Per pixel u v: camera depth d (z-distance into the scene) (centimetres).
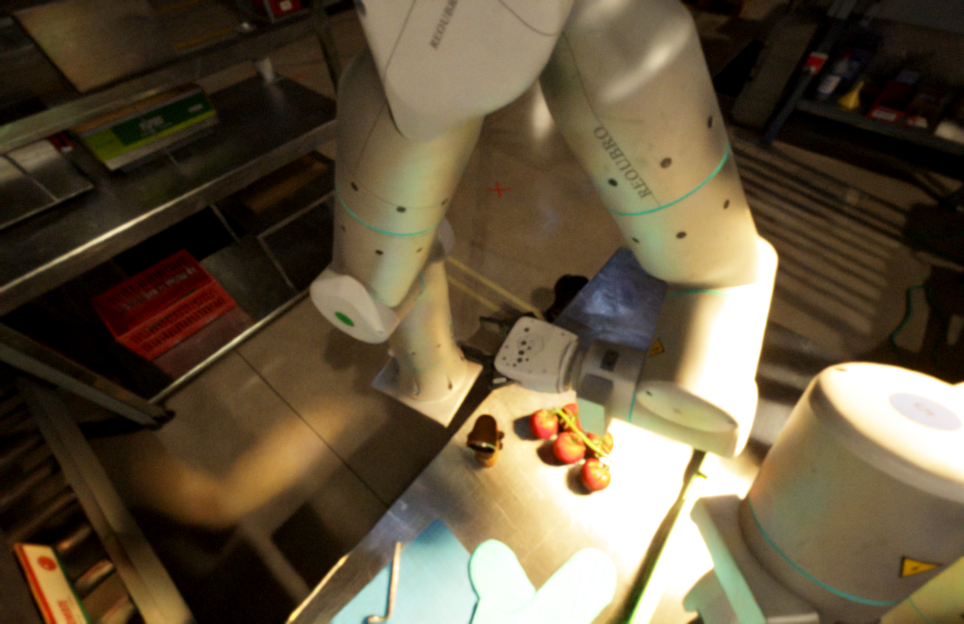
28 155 131.8
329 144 284.9
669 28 23.2
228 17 433.8
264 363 180.3
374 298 45.7
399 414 165.4
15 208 117.5
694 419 38.7
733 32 395.4
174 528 141.4
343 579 65.8
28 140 96.5
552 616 61.6
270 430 162.0
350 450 156.9
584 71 24.8
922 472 19.1
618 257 108.5
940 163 264.0
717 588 34.3
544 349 54.9
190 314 166.2
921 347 181.6
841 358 89.5
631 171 28.2
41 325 194.0
